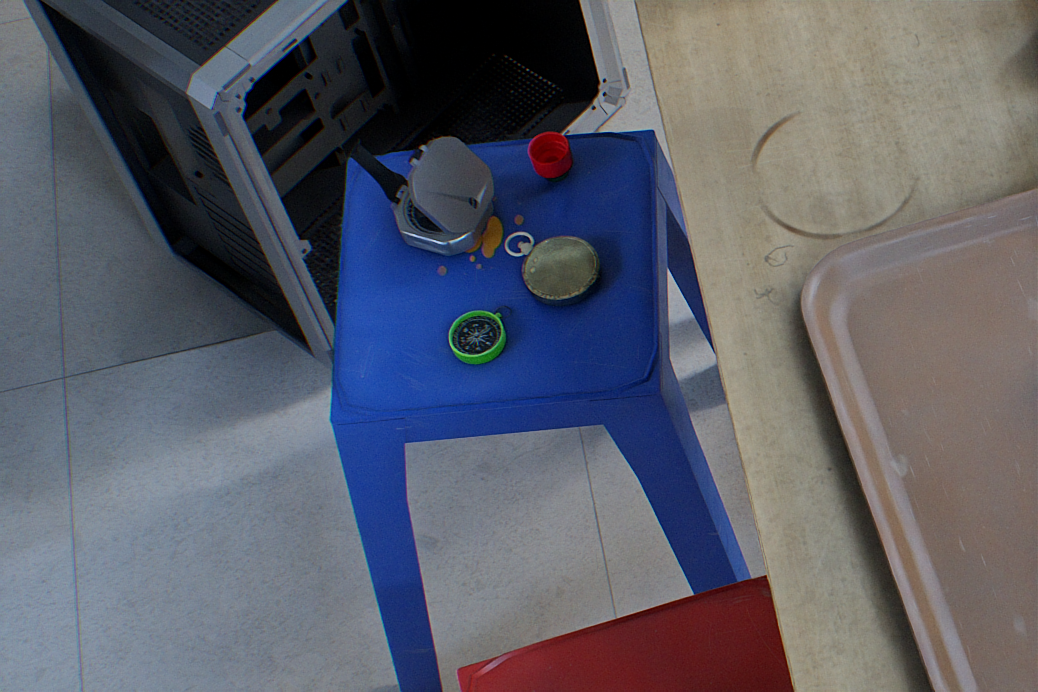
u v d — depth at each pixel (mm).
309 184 2518
